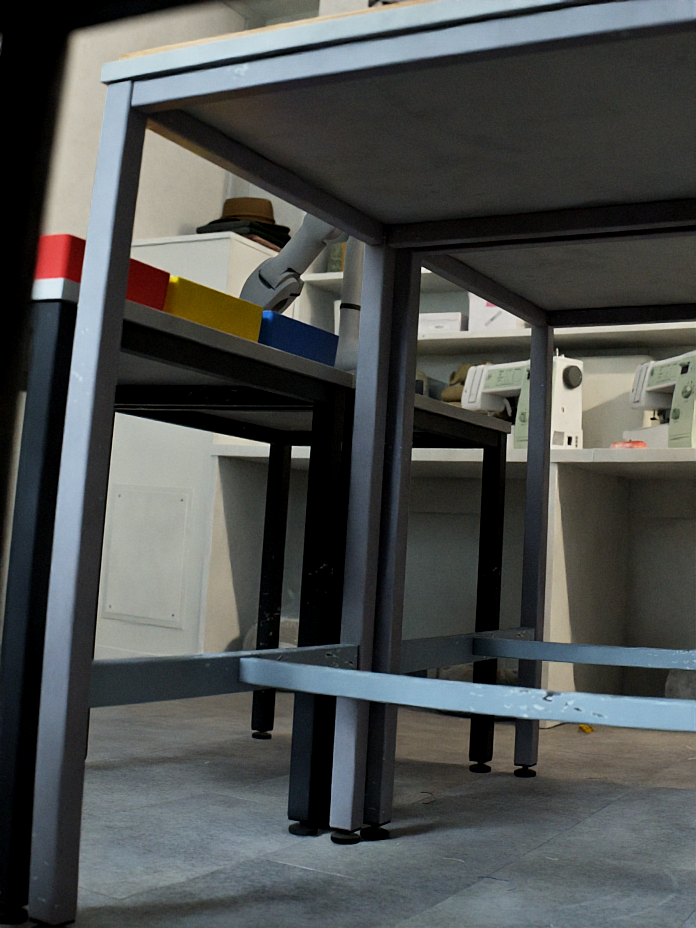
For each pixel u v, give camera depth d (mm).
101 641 3583
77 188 3803
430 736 2701
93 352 1270
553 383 3319
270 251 3978
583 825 1816
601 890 1433
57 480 1294
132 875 1379
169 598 3501
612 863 1573
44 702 1171
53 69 497
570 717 1237
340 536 1856
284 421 2508
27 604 1231
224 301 1645
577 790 2106
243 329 1682
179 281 1560
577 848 1661
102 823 1628
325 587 1786
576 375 3357
